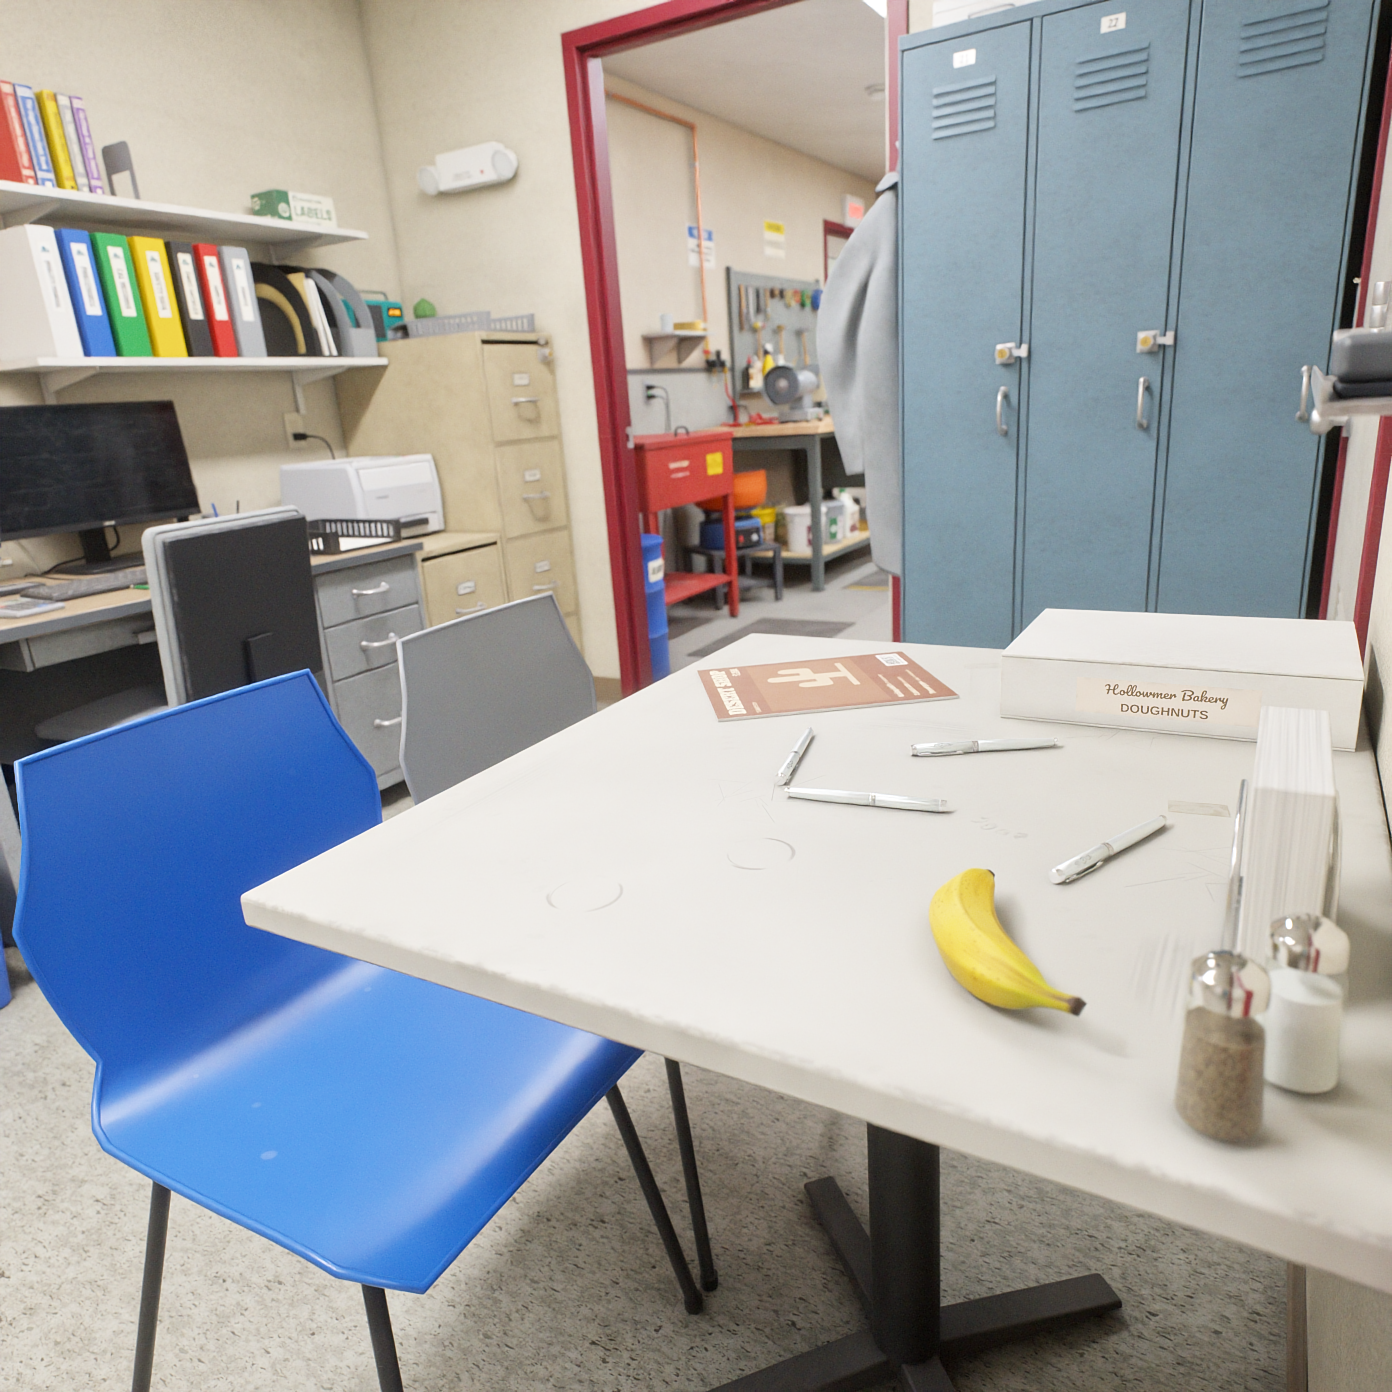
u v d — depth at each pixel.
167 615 2.096
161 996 1.031
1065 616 1.161
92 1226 1.440
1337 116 1.935
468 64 3.278
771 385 5.371
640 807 0.879
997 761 0.928
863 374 2.561
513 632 1.520
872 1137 1.047
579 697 1.622
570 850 0.804
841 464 6.497
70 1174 1.543
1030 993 0.534
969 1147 0.495
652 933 0.671
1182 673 0.945
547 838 0.829
